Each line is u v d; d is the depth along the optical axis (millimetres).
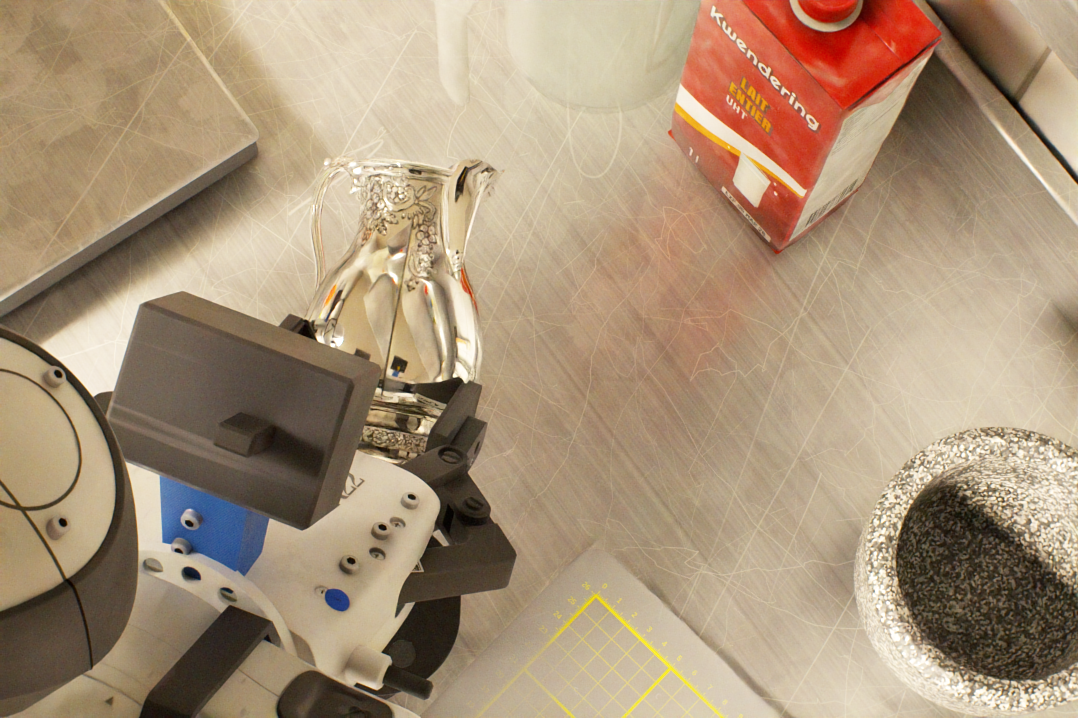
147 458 581
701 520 1015
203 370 574
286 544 636
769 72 913
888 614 912
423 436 751
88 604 446
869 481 1025
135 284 1038
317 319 748
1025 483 966
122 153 1014
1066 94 960
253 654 574
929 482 934
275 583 620
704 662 991
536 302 1045
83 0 1037
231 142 1018
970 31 1004
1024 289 1058
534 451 1022
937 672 905
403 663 840
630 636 993
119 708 539
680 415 1031
